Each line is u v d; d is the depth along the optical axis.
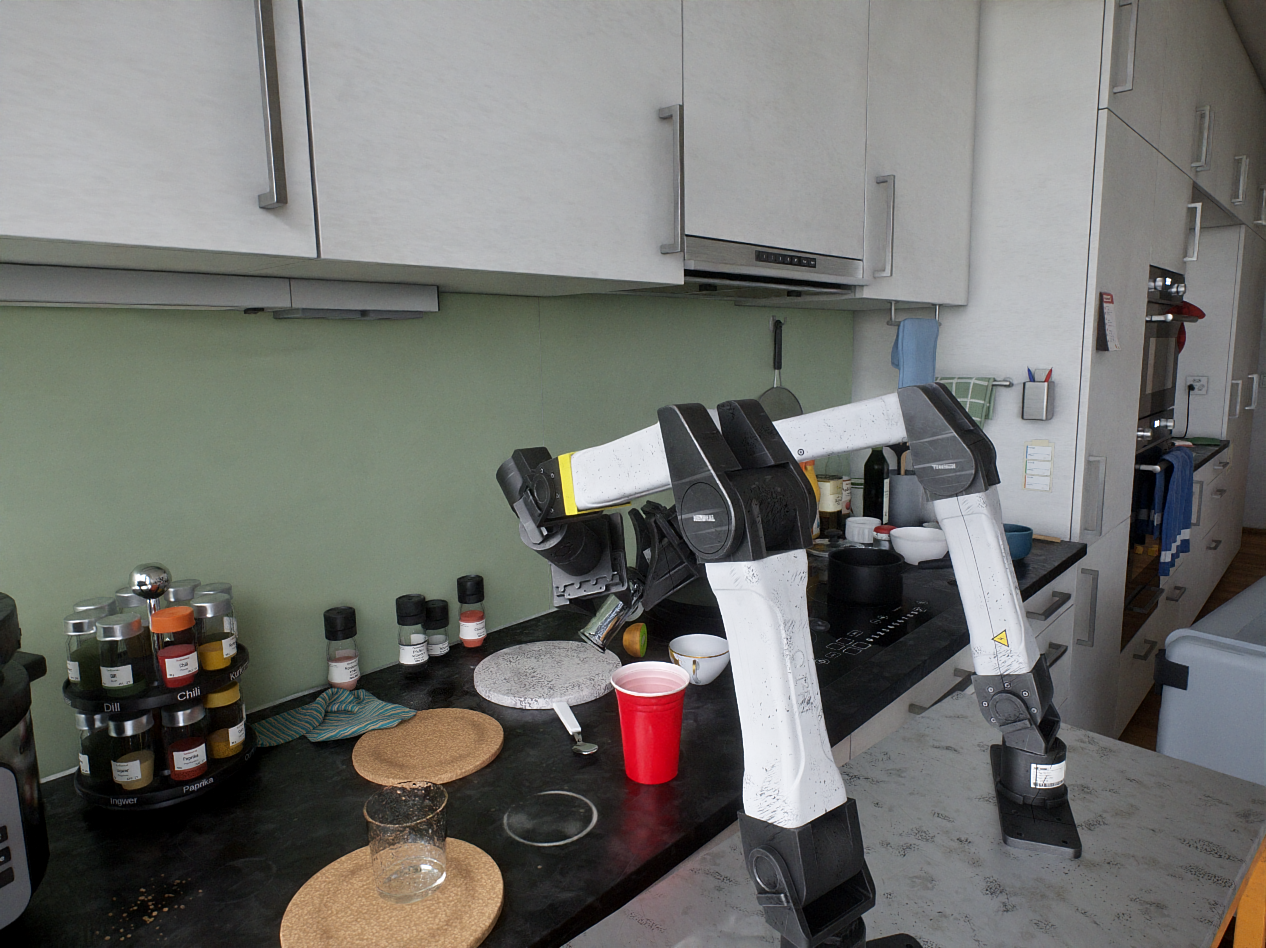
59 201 0.657
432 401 1.318
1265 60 3.499
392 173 0.873
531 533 0.844
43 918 0.728
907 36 1.735
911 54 1.757
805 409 2.195
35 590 0.942
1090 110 1.881
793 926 0.565
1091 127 1.884
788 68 1.416
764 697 0.590
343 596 1.232
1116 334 2.023
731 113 1.307
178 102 0.714
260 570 1.134
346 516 1.224
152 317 1.007
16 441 0.916
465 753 0.993
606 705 1.141
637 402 1.688
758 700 0.595
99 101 0.671
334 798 0.916
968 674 1.414
